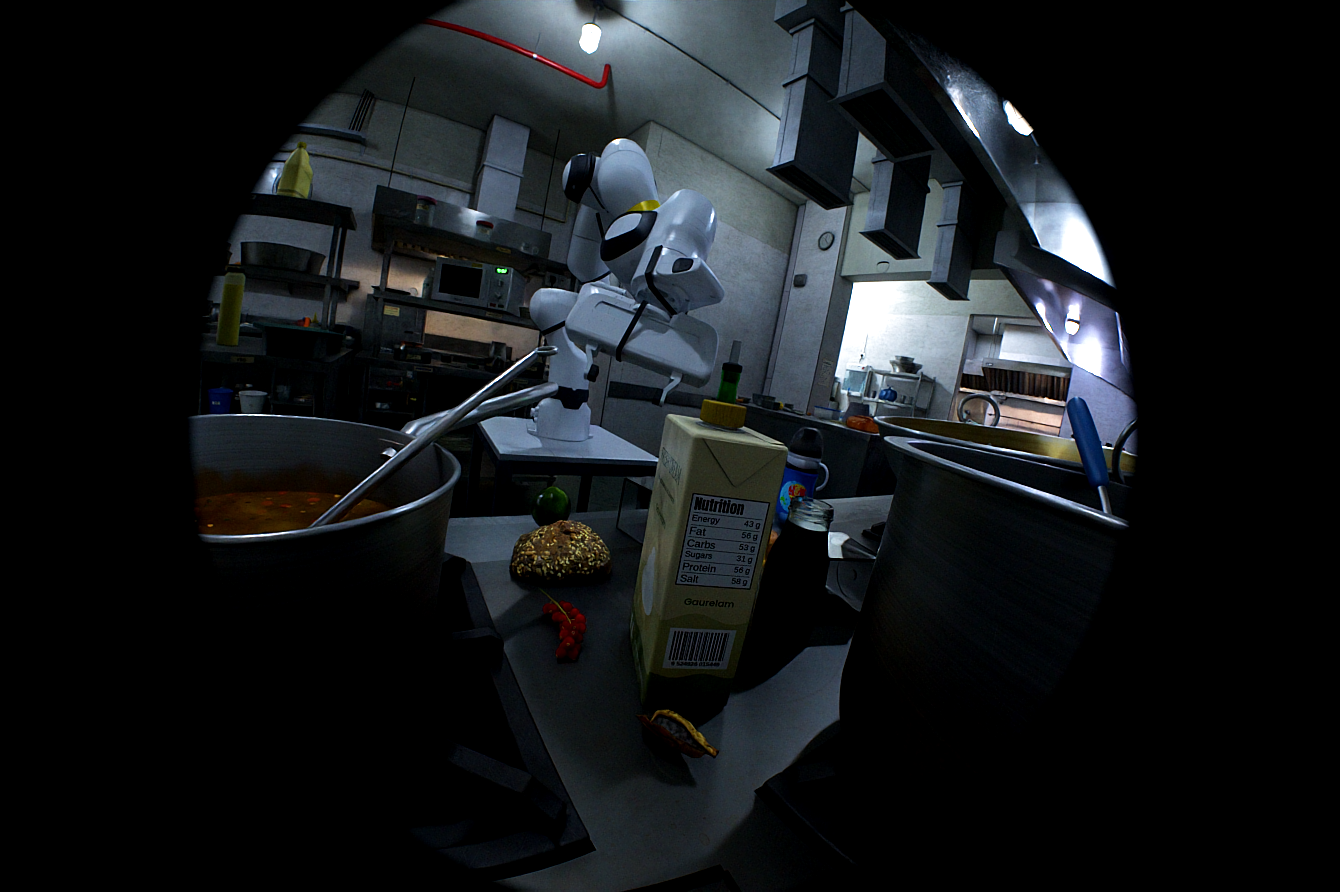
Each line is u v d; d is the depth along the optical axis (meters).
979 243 3.393
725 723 0.278
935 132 1.655
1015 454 0.504
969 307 4.999
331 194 3.740
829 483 2.661
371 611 0.165
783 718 0.290
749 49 2.638
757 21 2.344
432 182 4.258
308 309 3.881
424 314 4.088
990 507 0.144
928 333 5.441
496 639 0.283
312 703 0.145
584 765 0.226
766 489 0.266
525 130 4.224
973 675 0.136
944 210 3.205
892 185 2.519
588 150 4.623
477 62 3.132
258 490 0.260
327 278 1.868
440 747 0.185
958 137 2.848
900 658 0.177
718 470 0.258
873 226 2.610
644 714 0.275
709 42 2.640
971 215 3.280
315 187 3.632
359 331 4.207
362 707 0.169
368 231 4.032
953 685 0.143
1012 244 2.154
